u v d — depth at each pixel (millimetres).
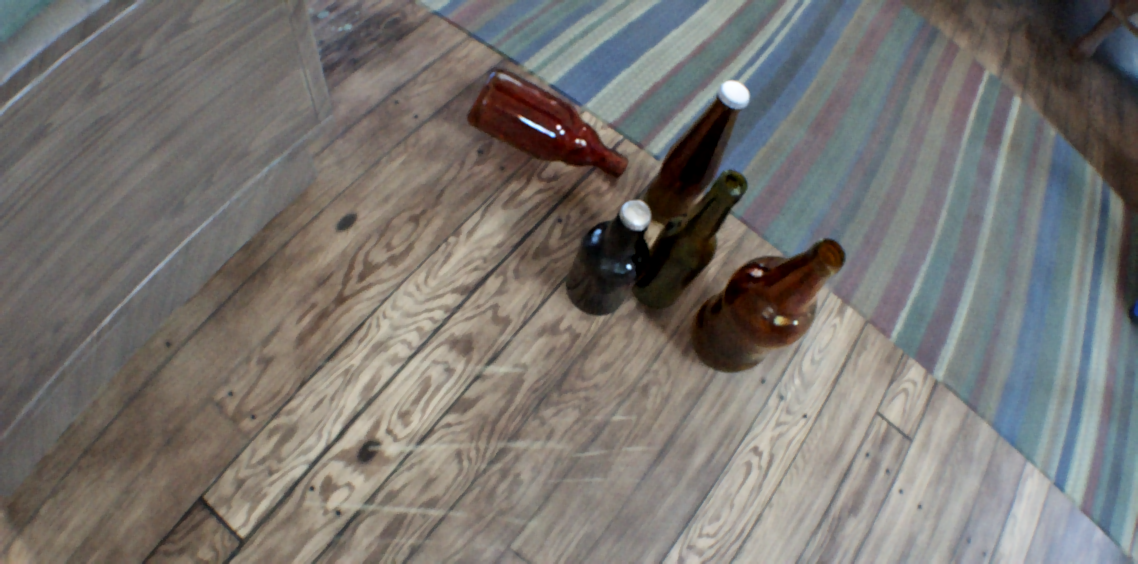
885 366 707
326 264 636
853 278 743
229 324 591
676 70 828
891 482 649
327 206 662
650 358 658
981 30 1085
